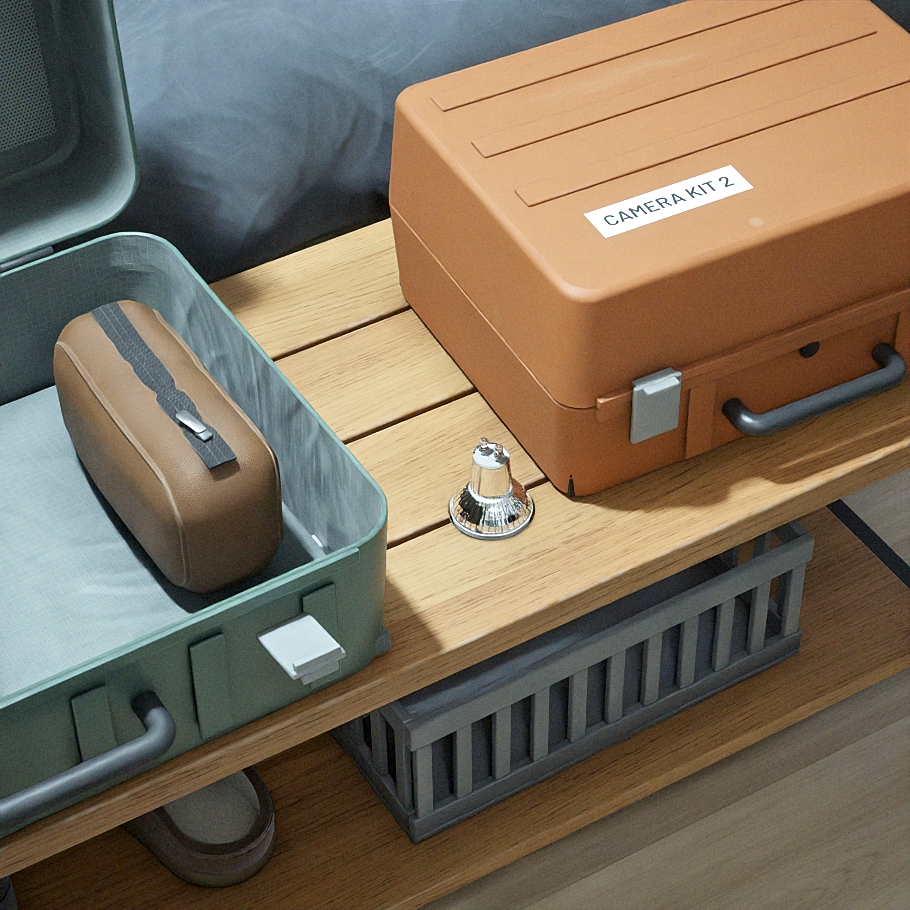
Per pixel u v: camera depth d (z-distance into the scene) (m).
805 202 1.651
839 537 2.102
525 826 1.872
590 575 1.654
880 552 2.113
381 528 1.508
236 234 1.924
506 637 1.630
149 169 1.873
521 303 1.647
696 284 1.617
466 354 1.781
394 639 1.612
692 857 2.056
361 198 1.994
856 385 1.710
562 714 1.946
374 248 1.923
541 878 2.041
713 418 1.715
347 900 1.822
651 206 1.649
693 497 1.710
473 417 1.774
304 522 1.669
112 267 1.744
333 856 1.853
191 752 1.541
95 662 1.427
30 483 1.696
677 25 1.810
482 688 1.793
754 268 1.635
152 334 1.637
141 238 1.731
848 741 2.149
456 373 1.811
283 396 1.621
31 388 1.768
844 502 2.374
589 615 2.026
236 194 1.910
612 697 1.887
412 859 1.850
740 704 1.962
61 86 1.748
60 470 1.706
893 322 1.743
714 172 1.677
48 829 1.498
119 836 1.869
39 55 1.723
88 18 1.676
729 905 2.019
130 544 1.651
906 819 2.084
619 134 1.712
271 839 1.845
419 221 1.768
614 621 2.020
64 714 1.443
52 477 1.701
